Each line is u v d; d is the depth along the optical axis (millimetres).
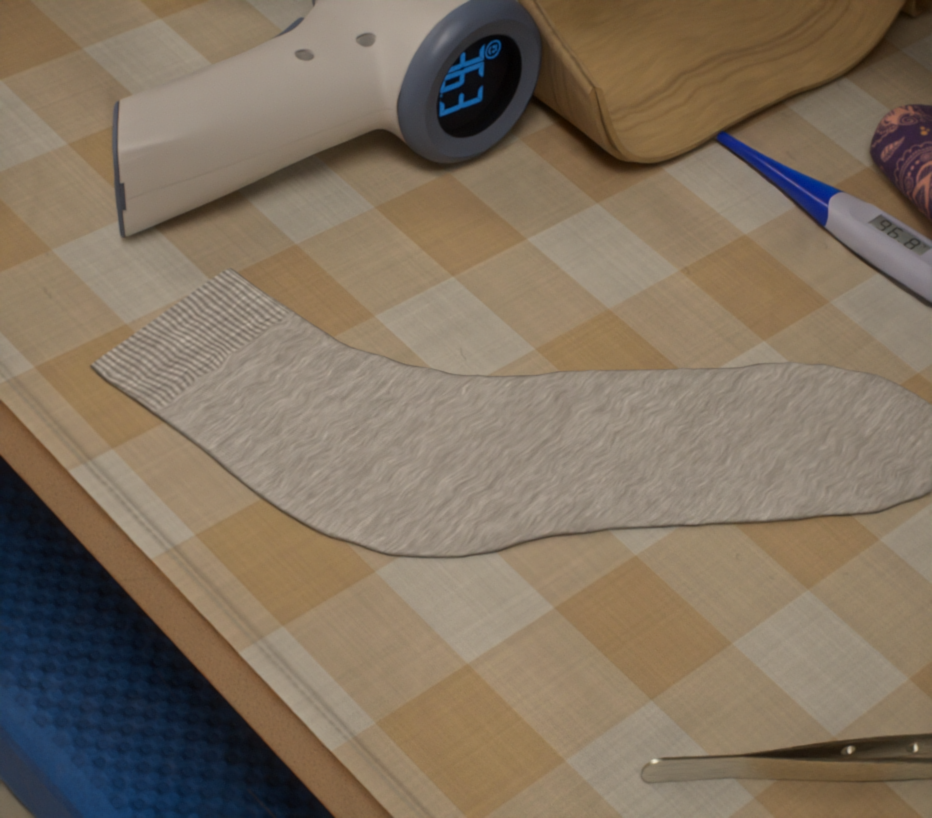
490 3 668
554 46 682
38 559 983
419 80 663
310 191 681
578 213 695
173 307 632
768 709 569
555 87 701
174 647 962
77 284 635
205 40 725
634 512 606
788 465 629
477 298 659
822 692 576
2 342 614
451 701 554
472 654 565
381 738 542
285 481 593
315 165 690
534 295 665
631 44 751
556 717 556
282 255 658
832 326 677
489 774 540
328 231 669
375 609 570
